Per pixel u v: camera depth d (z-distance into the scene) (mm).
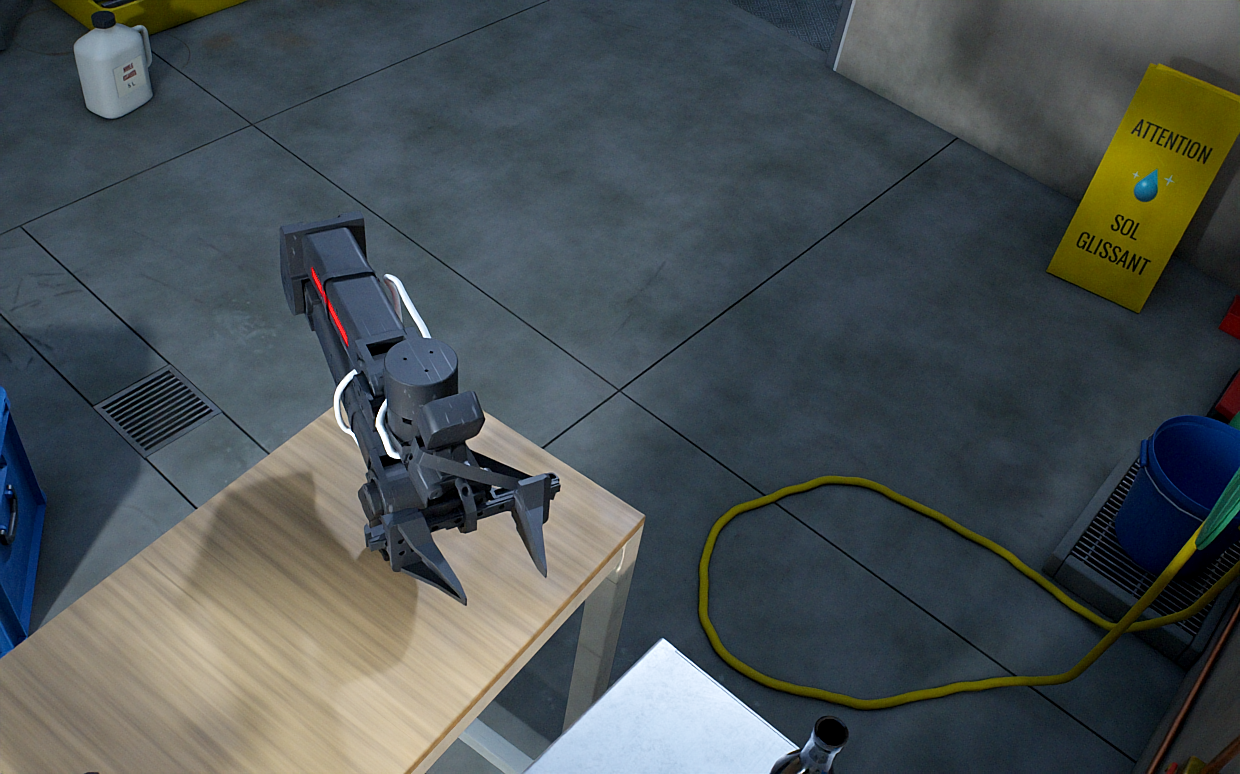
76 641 1093
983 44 3457
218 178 3007
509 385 2641
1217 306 3252
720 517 2446
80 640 1095
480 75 3526
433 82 3463
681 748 1127
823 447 2648
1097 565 2443
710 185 3296
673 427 2624
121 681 1073
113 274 2705
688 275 3004
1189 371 3031
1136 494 2397
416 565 939
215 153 3078
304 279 1207
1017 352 2982
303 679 1103
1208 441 2441
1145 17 3103
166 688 1075
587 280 2933
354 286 1115
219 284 2733
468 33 3695
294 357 2605
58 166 2950
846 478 2568
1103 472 2723
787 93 3710
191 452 2377
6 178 2889
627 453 2550
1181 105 2915
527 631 1177
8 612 1957
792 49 3917
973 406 2816
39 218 2803
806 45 3951
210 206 2925
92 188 2909
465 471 934
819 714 2167
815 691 2180
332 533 1225
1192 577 2457
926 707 2210
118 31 3019
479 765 2000
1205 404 2948
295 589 1171
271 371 2565
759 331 2893
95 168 2965
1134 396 2929
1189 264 3377
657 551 2377
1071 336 3060
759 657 2236
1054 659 2330
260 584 1169
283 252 1191
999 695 2252
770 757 1133
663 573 2341
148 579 1153
